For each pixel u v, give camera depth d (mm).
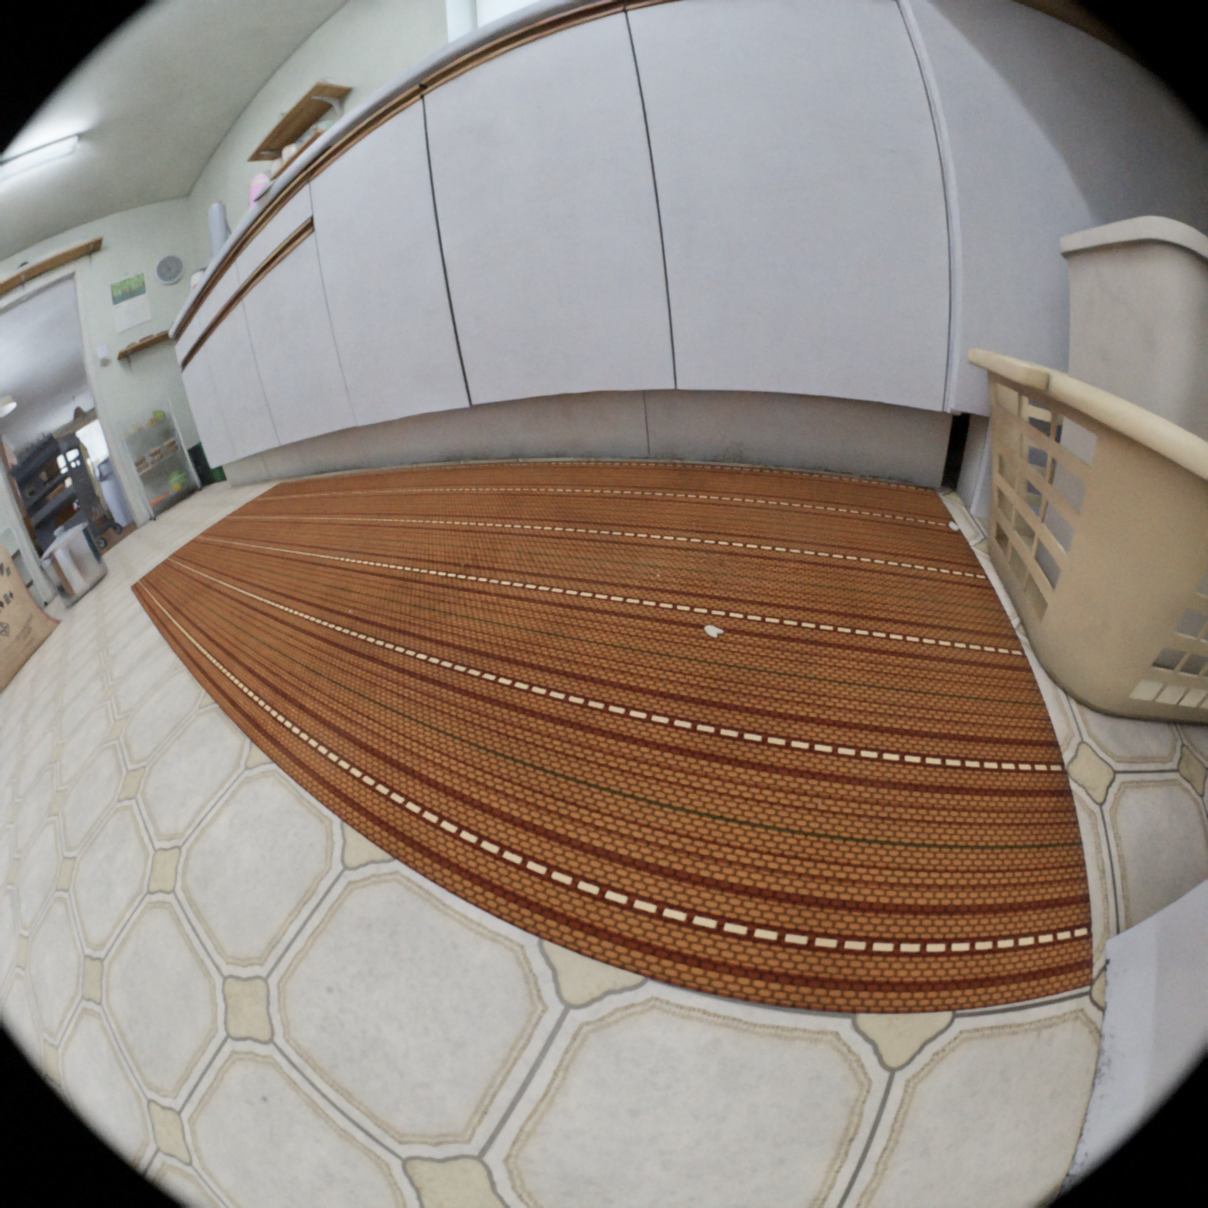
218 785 248
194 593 576
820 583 391
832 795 219
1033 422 367
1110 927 75
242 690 345
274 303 755
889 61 164
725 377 561
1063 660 220
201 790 241
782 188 365
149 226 928
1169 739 137
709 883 190
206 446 1362
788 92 263
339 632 414
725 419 659
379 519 682
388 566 527
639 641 356
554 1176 60
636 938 169
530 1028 133
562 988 152
